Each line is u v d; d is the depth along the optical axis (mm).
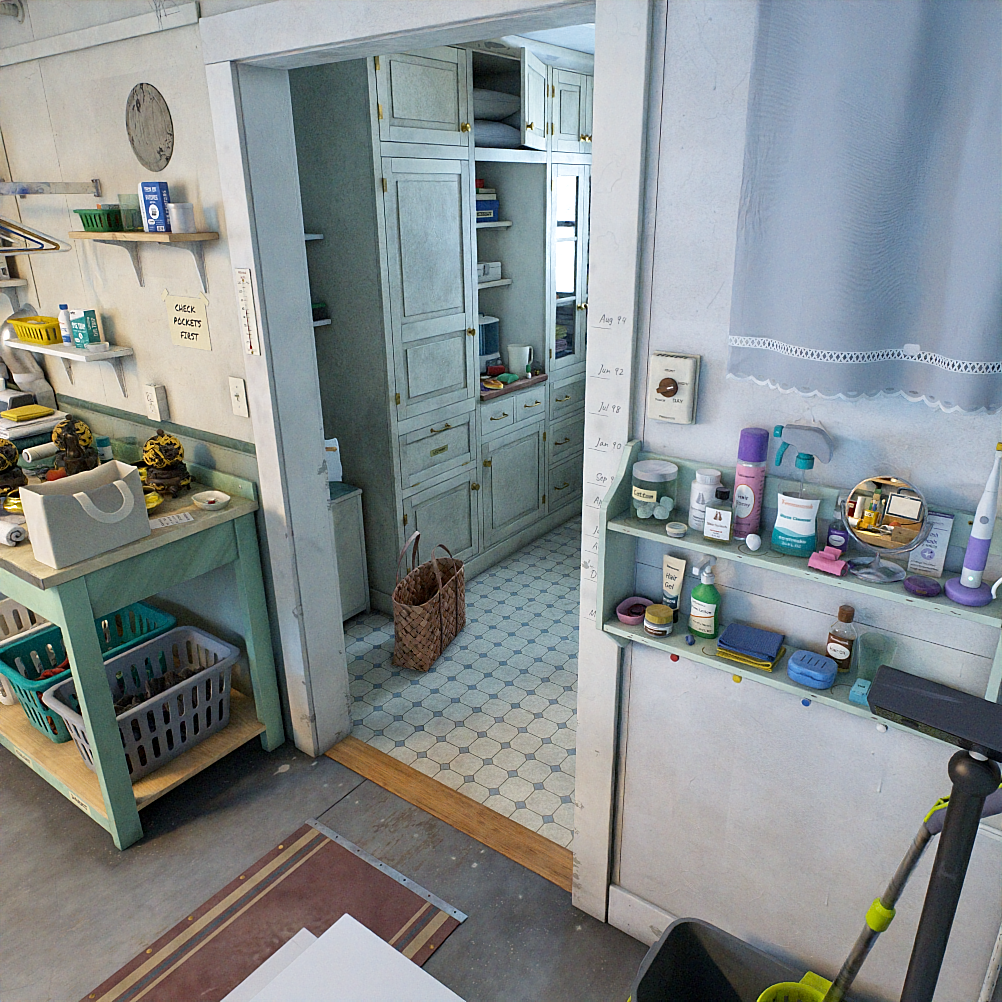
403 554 3121
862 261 1140
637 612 1612
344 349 3222
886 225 1127
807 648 1490
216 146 2016
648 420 1543
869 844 1538
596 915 2046
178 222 2076
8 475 2395
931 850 1466
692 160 1343
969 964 1490
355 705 2925
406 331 3157
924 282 1158
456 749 2685
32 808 2452
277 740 2701
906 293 1169
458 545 3750
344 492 3295
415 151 2995
